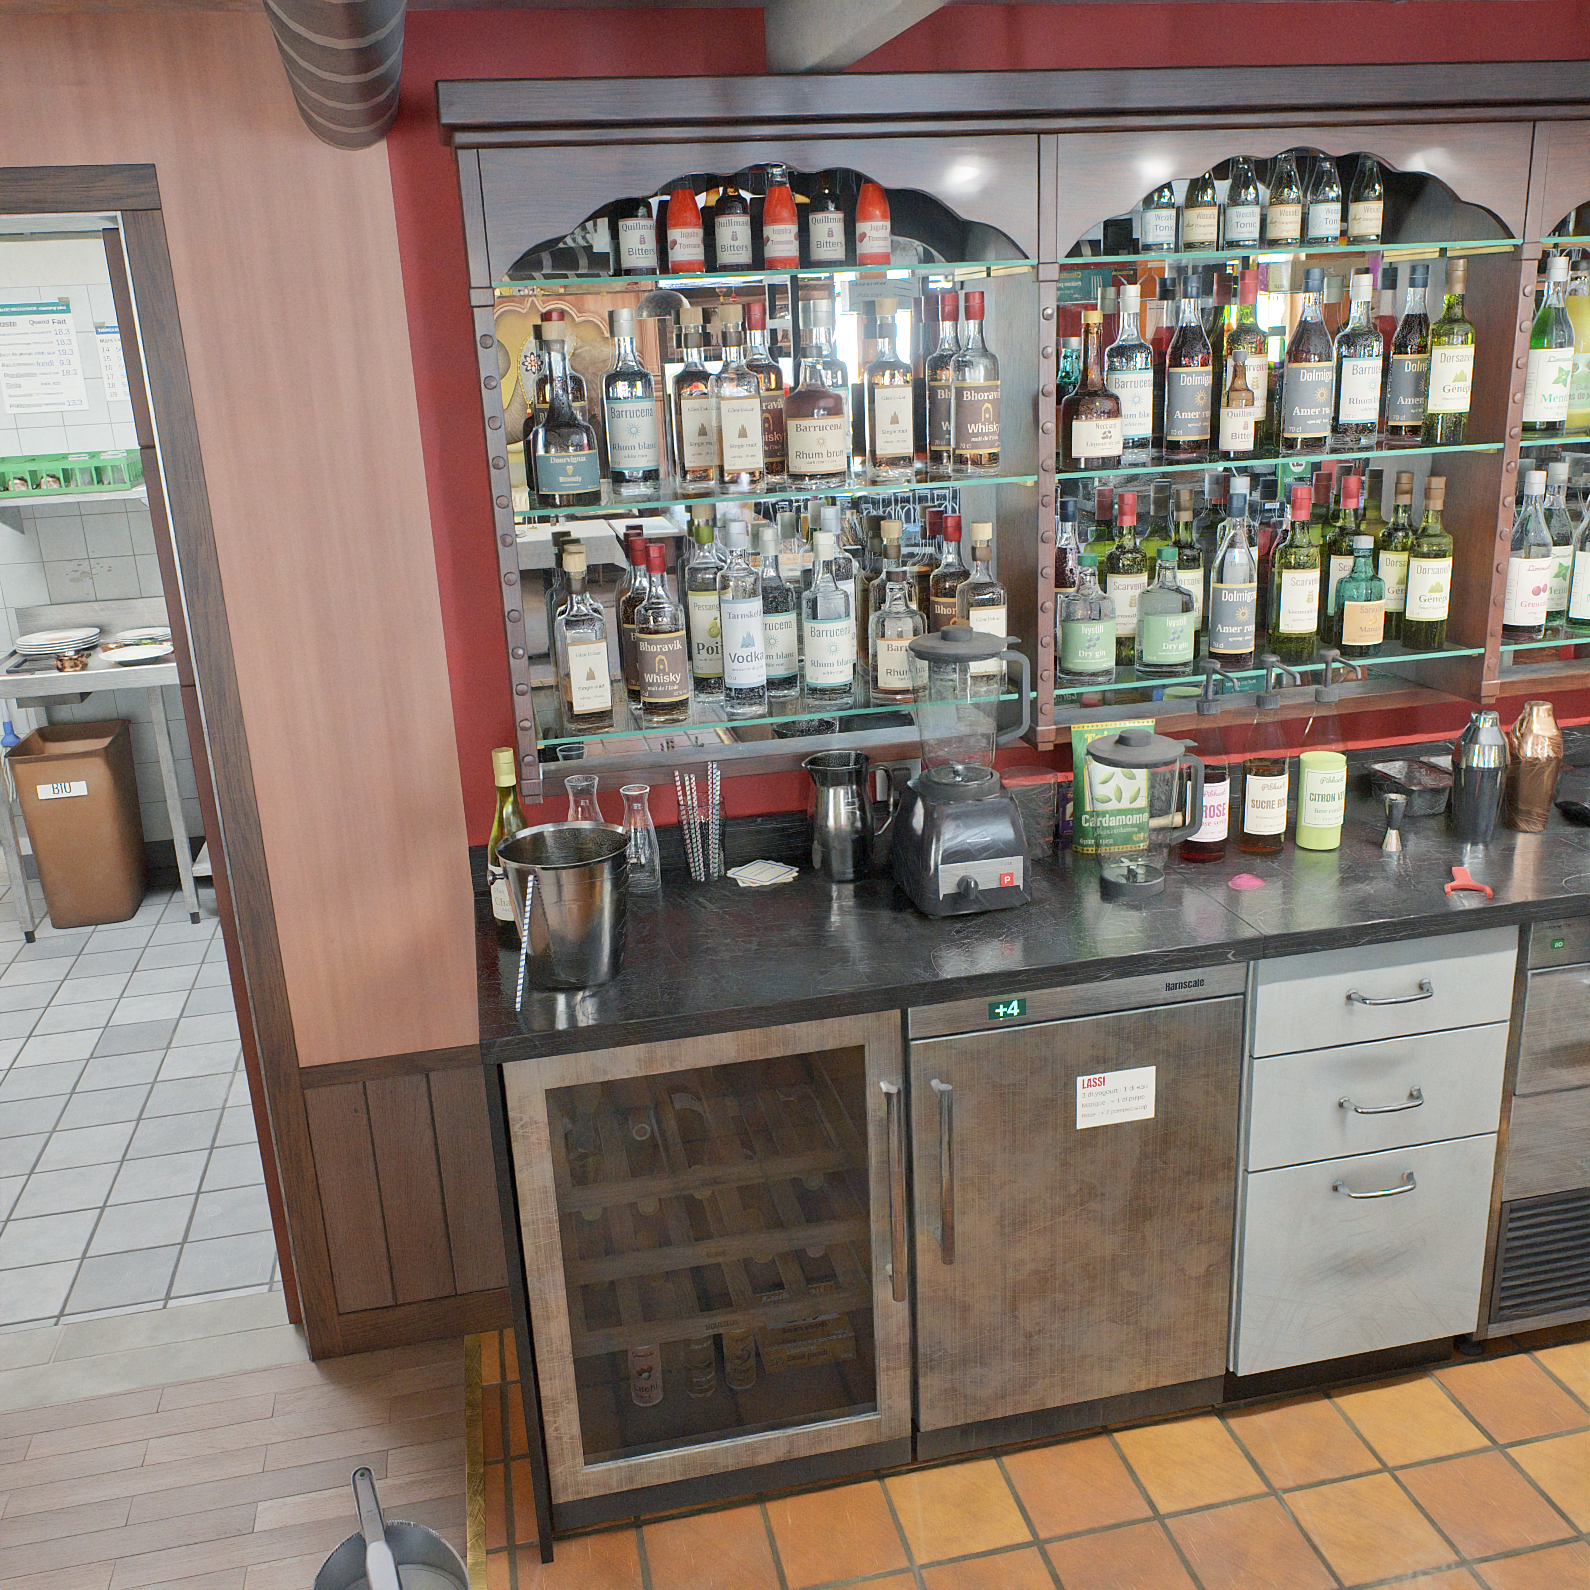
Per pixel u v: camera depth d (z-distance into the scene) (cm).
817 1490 249.1
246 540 242.9
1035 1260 242.2
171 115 223.7
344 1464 260.0
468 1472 256.6
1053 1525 239.5
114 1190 349.7
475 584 252.4
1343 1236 251.4
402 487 245.5
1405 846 263.5
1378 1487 243.9
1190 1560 231.6
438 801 261.6
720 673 254.2
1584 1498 239.7
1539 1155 258.5
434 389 242.2
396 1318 288.0
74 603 537.0
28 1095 397.1
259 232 230.6
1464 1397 263.0
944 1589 228.6
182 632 255.0
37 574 533.5
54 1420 274.4
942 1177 227.3
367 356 238.8
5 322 508.6
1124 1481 247.8
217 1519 249.1
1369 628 265.5
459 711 257.9
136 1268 319.2
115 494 485.1
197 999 451.4
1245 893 246.0
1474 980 241.9
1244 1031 238.9
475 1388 277.1
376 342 238.5
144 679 482.2
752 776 272.2
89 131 222.1
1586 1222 265.1
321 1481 256.4
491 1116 213.0
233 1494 254.4
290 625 248.1
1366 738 296.4
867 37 194.9
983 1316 243.2
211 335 233.3
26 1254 326.2
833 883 259.4
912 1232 237.3
